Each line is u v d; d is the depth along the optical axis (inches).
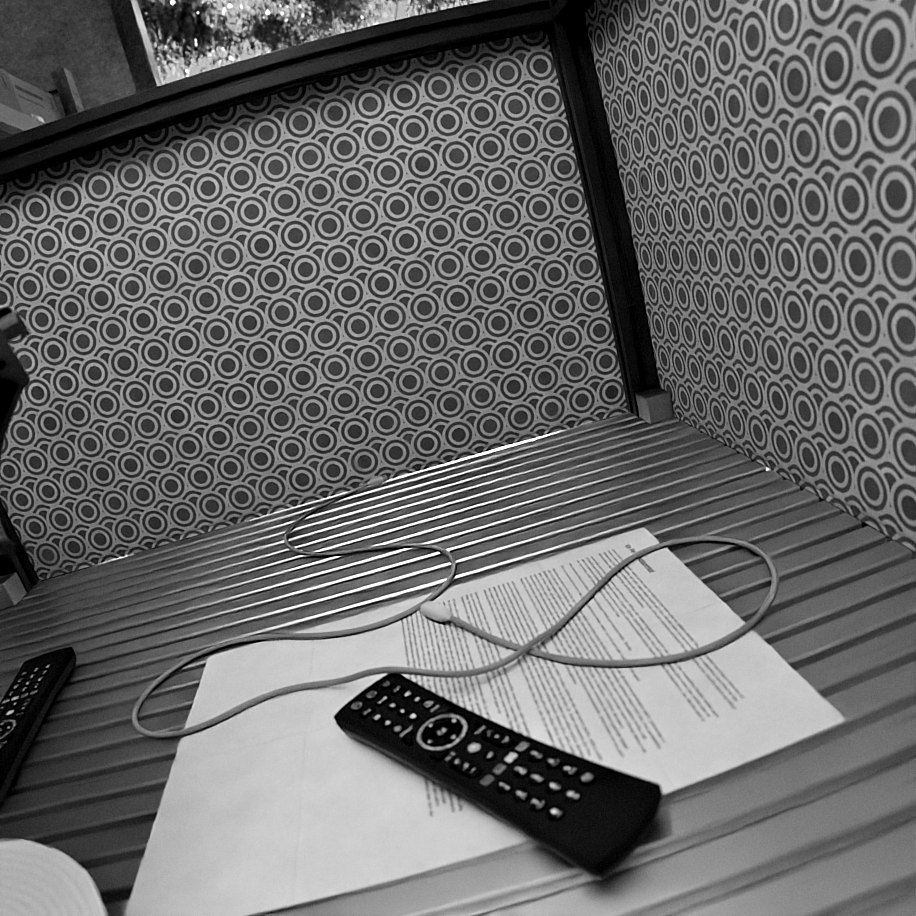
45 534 35.05
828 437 21.29
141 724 19.87
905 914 9.26
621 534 24.24
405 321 34.42
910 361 16.33
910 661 14.70
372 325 34.25
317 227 32.36
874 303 17.08
